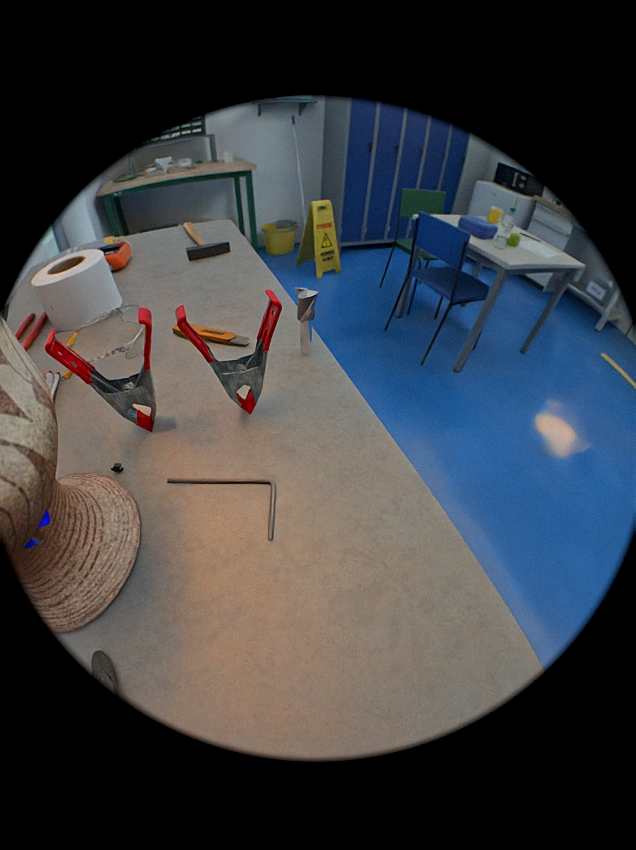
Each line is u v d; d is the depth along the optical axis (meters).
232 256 0.736
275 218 2.969
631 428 1.634
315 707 0.204
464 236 1.306
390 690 0.212
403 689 0.212
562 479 1.380
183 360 0.460
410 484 0.335
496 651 0.228
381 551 0.286
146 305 0.570
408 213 2.051
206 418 0.386
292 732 0.190
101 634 0.224
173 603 0.248
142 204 2.375
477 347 2.066
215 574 0.267
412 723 0.194
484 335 2.176
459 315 2.346
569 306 2.688
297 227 2.905
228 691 0.208
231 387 0.345
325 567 0.275
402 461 0.355
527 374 1.903
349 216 2.775
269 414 0.394
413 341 2.067
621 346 2.311
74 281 0.455
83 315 0.502
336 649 0.232
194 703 0.199
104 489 0.293
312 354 0.480
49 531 0.200
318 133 2.453
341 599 0.258
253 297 0.595
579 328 2.405
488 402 1.708
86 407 0.391
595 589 1.023
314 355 0.479
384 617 0.249
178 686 0.206
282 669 0.221
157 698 0.197
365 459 0.354
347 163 2.375
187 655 0.222
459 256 1.392
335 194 2.679
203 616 0.243
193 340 0.281
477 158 3.103
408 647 0.233
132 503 0.296
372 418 0.397
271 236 2.839
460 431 1.556
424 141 2.388
